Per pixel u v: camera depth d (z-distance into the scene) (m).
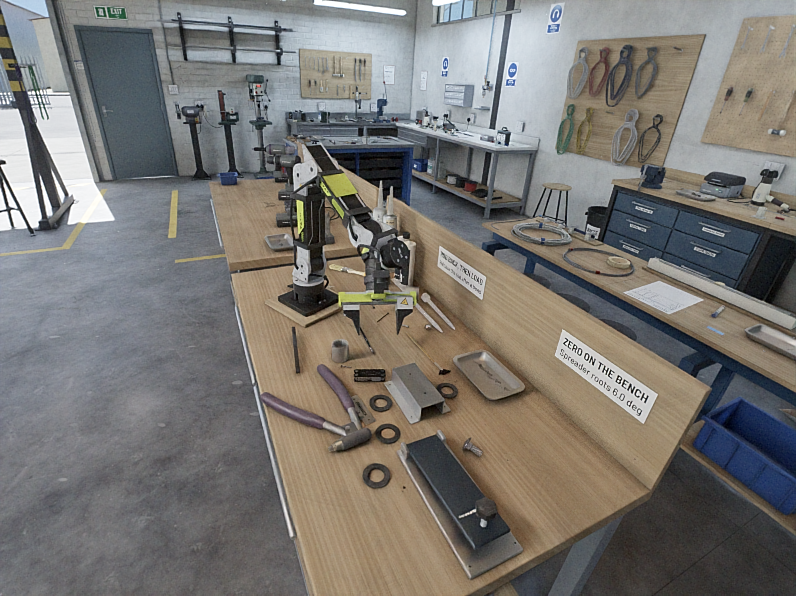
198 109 6.035
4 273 3.249
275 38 6.269
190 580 1.335
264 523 1.530
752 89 2.921
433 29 6.619
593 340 0.778
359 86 7.138
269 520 1.542
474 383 0.926
